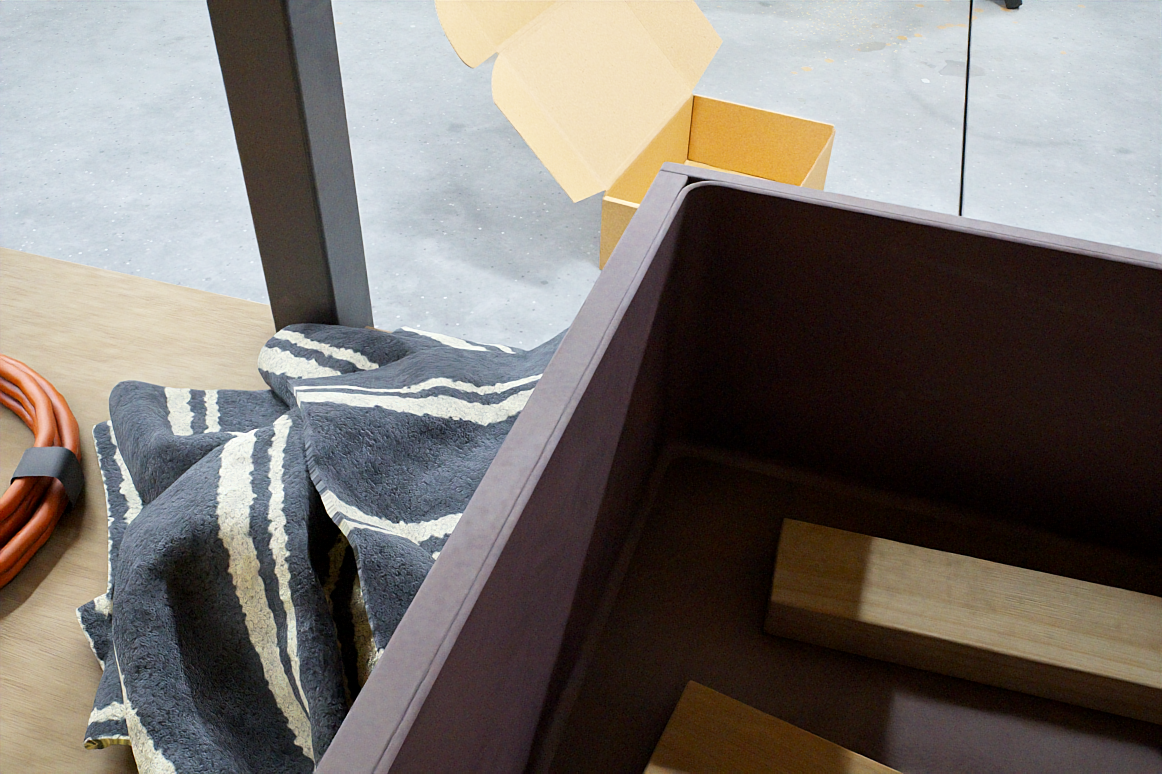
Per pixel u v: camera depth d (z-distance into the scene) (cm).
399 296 96.5
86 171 112.4
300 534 37.5
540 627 33.4
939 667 40.4
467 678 26.5
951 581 41.3
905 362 43.0
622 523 44.2
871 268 40.9
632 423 40.8
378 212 107.3
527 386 47.1
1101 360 40.0
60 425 49.4
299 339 52.7
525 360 50.6
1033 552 45.5
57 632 42.3
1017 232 38.5
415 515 41.4
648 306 38.3
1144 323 38.5
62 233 103.3
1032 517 45.9
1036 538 46.0
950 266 39.7
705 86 131.1
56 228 103.9
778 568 41.7
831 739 38.6
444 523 41.1
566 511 33.1
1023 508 45.7
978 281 39.7
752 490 48.0
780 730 36.7
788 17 148.4
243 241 102.8
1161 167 117.6
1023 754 38.3
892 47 141.2
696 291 44.2
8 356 53.2
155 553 37.7
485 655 27.6
